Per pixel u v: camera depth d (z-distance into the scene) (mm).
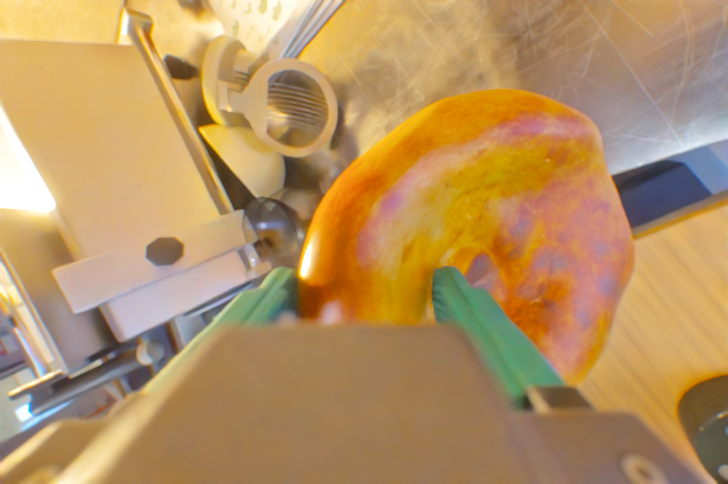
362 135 321
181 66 480
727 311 280
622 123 197
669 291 300
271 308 87
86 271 306
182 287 387
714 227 267
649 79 183
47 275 316
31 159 327
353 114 319
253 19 343
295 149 328
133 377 3415
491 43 225
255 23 344
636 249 305
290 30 318
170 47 487
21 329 290
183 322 3932
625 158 202
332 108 319
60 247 345
